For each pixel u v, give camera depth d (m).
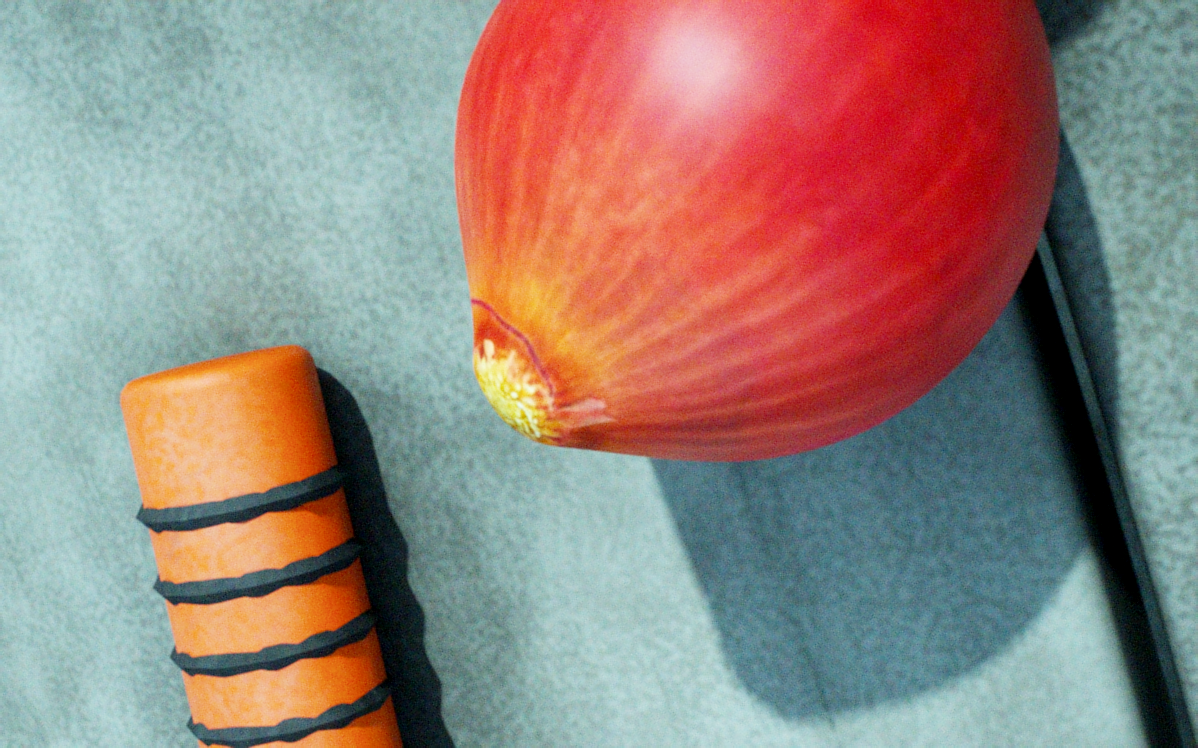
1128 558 0.265
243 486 0.255
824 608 0.252
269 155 0.271
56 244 0.294
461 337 0.266
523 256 0.181
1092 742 0.240
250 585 0.256
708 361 0.175
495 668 0.281
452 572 0.279
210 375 0.253
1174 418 0.223
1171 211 0.215
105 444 0.303
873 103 0.165
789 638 0.256
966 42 0.170
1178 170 0.213
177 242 0.283
